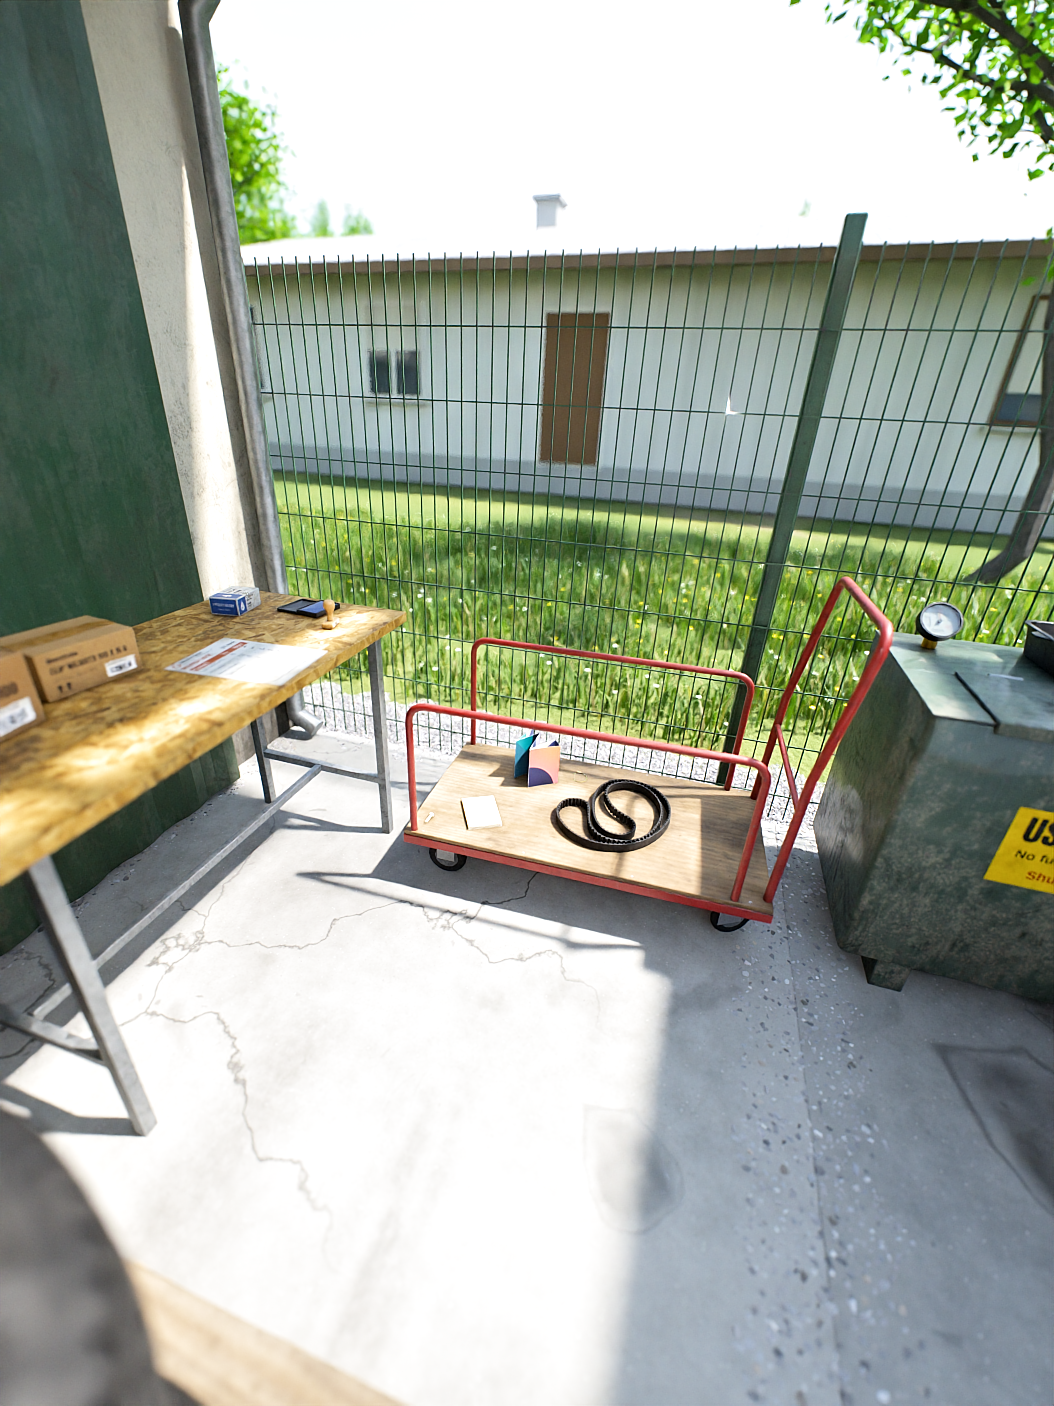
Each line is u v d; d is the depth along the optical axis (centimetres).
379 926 168.2
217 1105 124.4
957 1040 144.0
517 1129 122.5
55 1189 38.4
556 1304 98.9
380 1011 144.9
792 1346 95.5
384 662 325.0
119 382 156.6
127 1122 120.8
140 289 165.8
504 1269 102.6
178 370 181.5
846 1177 117.1
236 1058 133.3
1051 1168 119.9
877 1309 99.9
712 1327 97.1
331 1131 120.8
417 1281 100.8
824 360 154.7
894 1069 137.0
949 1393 91.6
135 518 167.1
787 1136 123.2
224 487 206.3
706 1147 120.9
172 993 147.0
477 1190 112.8
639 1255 105.0
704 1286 101.7
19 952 155.9
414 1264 102.7
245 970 153.7
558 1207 110.9
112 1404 31.2
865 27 528.0
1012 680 138.4
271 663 139.5
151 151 162.2
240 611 168.5
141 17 153.8
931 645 157.5
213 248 185.9
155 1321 85.0
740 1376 92.3
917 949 147.2
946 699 129.4
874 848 141.8
